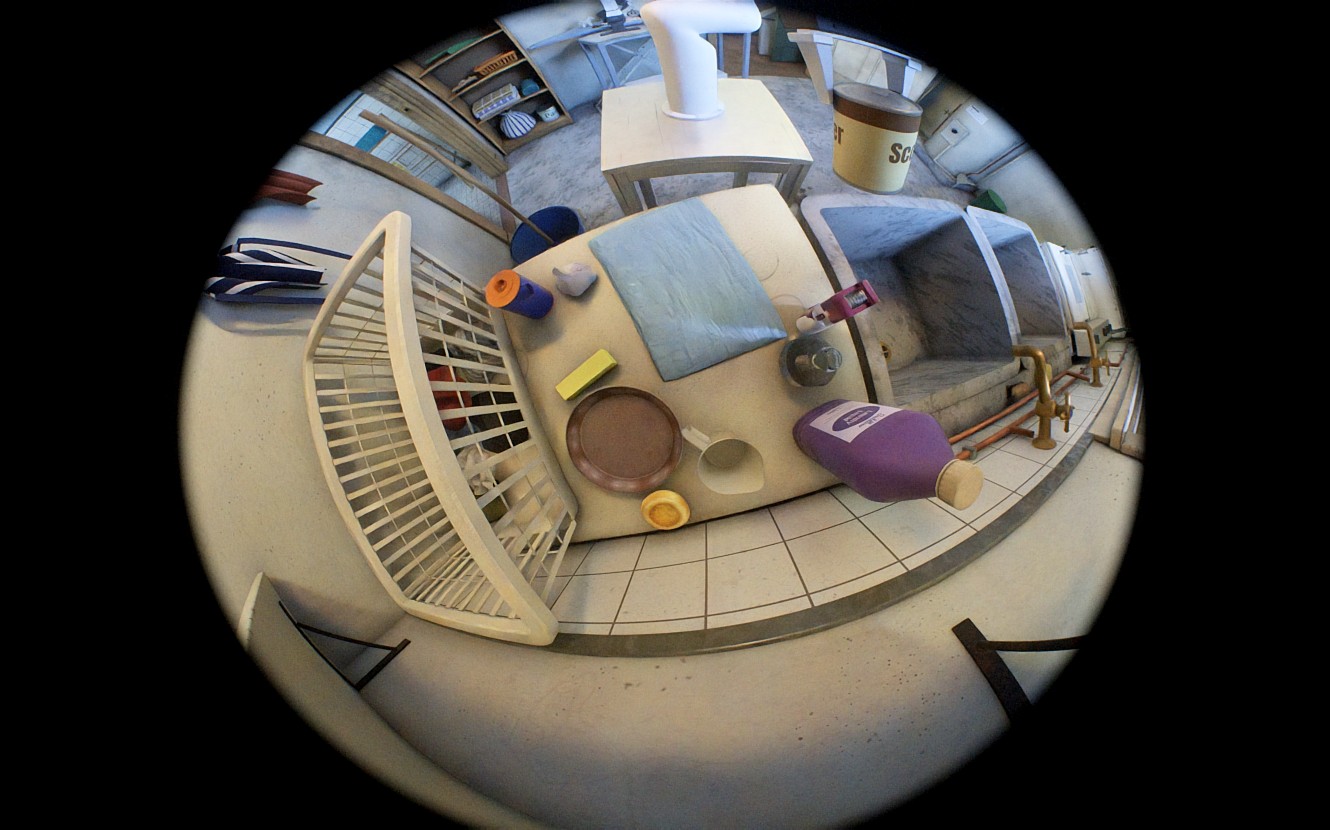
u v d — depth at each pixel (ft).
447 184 3.746
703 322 1.189
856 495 1.163
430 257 0.722
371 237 0.467
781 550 1.007
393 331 0.512
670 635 0.720
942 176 1.944
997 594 0.283
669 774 0.220
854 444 0.709
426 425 0.555
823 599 0.666
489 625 0.720
